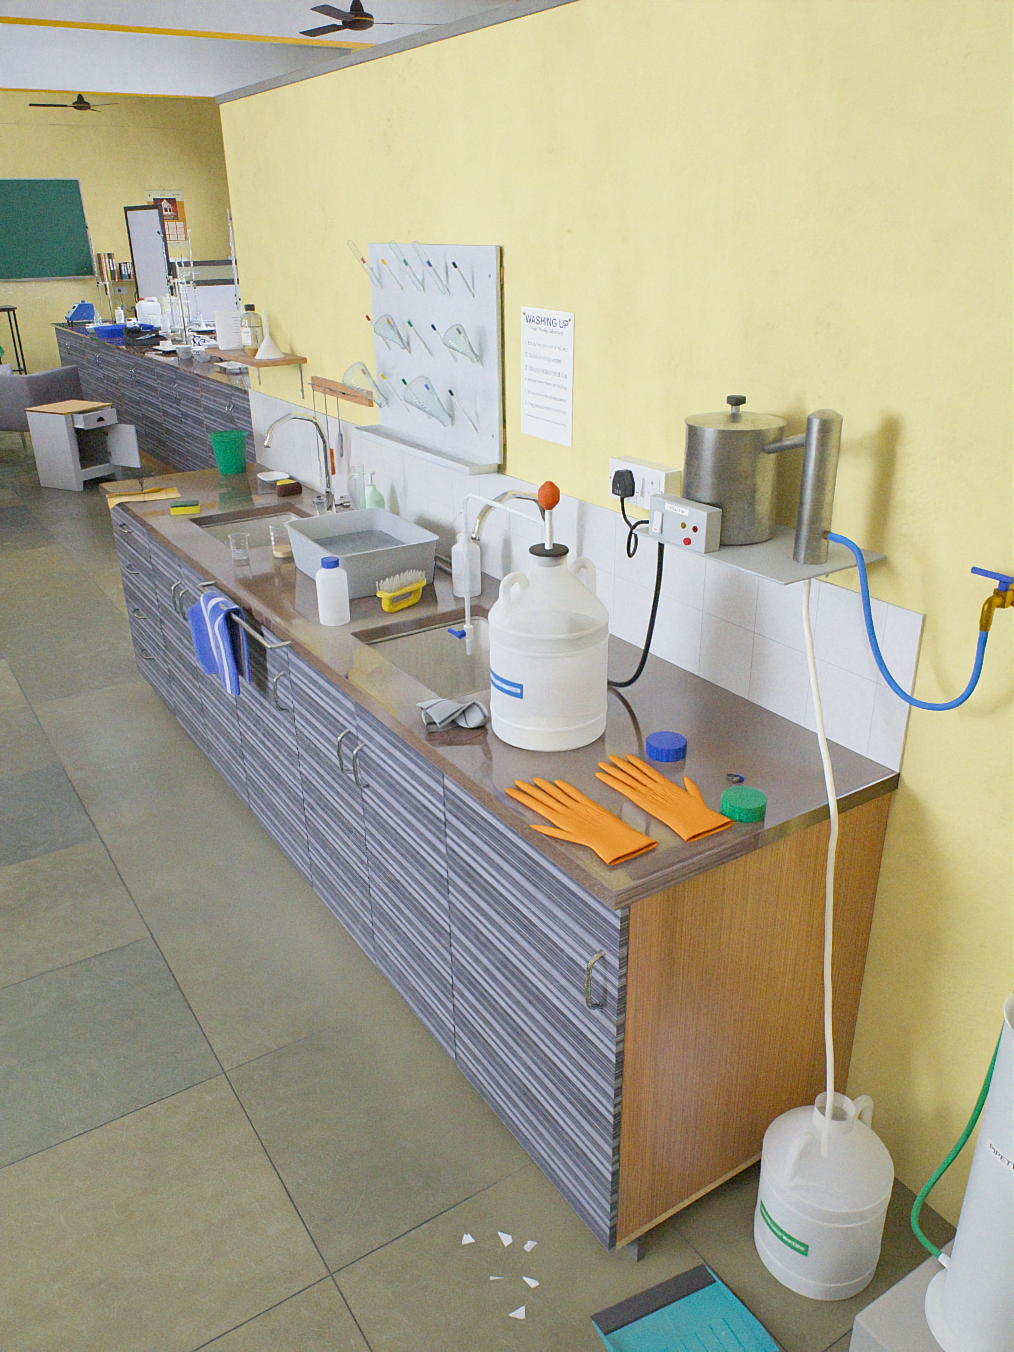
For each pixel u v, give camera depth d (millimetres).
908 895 1909
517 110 2347
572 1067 1835
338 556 2668
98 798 3558
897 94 1566
